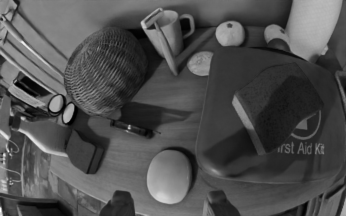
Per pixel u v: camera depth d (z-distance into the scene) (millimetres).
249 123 103
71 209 909
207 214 81
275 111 90
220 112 133
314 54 152
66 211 906
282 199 116
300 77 91
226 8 251
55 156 283
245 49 158
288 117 83
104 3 250
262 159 99
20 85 520
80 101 237
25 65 433
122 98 259
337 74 85
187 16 234
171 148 212
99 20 300
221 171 109
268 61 140
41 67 474
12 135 1534
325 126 77
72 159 227
